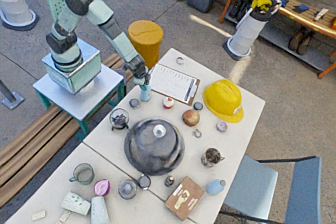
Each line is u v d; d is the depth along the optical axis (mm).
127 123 1164
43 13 2578
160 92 1305
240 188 1354
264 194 1355
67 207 857
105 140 1094
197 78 1419
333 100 2588
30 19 2404
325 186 1958
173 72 1405
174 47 2617
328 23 2451
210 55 2644
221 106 1237
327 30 2371
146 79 1053
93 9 750
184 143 1156
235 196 1322
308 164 1187
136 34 2038
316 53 2852
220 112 1269
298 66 2820
